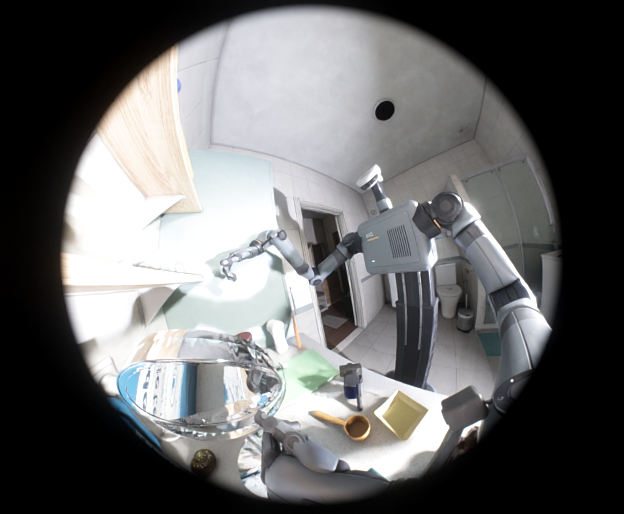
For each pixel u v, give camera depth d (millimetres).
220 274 401
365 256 480
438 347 681
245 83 314
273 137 923
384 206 402
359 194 2484
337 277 3394
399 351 471
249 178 541
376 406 124
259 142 937
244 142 873
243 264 468
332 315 2427
